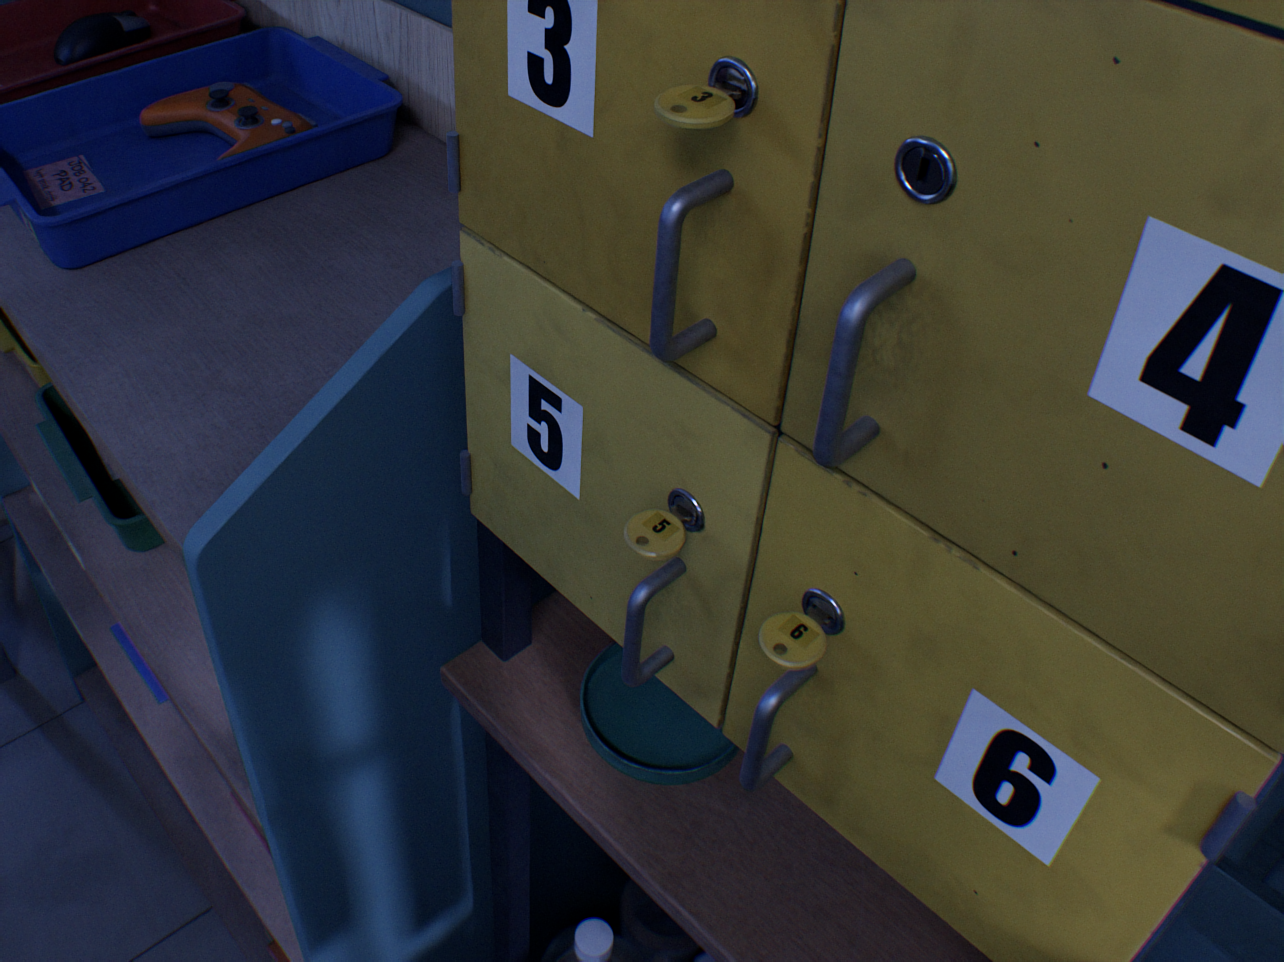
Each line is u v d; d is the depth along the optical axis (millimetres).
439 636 695
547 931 1061
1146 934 301
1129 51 226
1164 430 248
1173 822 281
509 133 419
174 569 888
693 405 389
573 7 365
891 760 369
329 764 675
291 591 583
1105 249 247
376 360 554
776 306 340
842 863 504
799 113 306
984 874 350
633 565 457
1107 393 258
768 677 410
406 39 917
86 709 1550
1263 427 228
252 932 1223
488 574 584
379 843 759
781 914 483
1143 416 252
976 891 356
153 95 959
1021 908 341
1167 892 290
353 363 558
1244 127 212
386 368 561
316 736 653
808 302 329
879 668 358
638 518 409
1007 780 327
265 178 827
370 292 738
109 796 1430
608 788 543
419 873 820
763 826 522
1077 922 322
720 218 346
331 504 576
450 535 657
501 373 486
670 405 399
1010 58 250
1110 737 290
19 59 1085
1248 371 227
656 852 512
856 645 364
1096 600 280
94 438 629
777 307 340
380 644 656
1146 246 238
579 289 419
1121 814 295
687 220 358
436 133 931
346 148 865
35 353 695
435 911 869
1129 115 231
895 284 288
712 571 415
